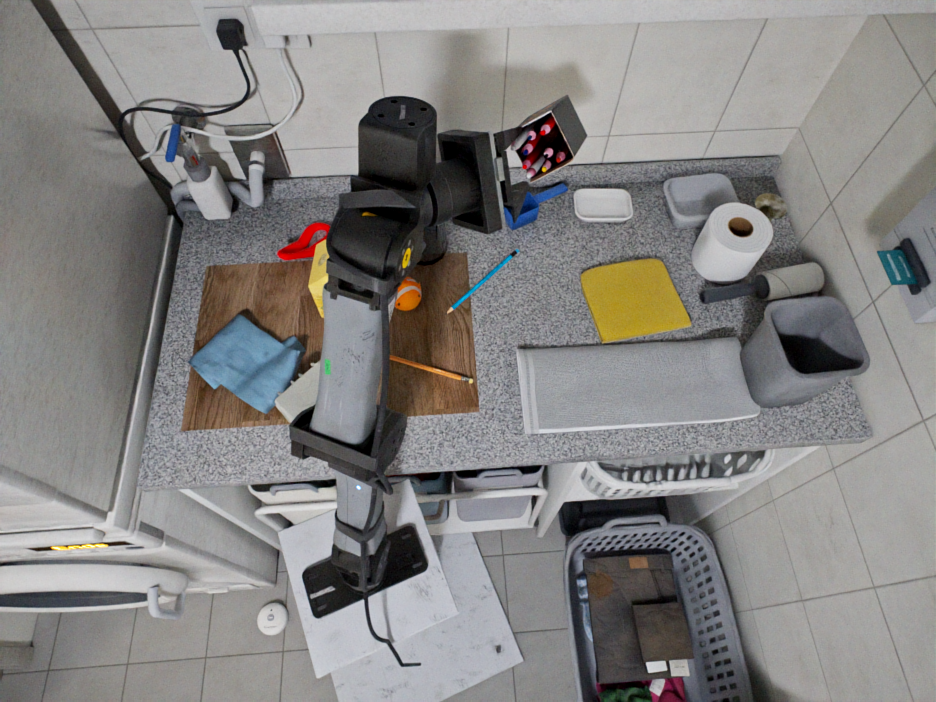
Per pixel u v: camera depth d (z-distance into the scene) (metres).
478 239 1.159
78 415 0.849
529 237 1.163
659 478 1.439
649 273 1.109
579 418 0.995
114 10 0.868
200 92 0.999
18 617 1.596
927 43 0.851
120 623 1.663
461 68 0.995
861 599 1.062
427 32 0.934
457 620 1.667
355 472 0.632
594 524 1.798
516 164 1.197
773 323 0.973
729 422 0.999
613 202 1.199
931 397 0.881
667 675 1.527
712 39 0.981
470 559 1.739
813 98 1.105
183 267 1.120
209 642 1.645
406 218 0.561
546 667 1.629
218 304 1.085
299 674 1.614
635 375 1.019
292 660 1.628
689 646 1.548
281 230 1.162
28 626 1.630
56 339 0.811
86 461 0.861
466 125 1.101
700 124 1.140
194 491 1.102
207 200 1.088
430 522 1.671
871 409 1.009
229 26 0.864
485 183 0.624
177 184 1.148
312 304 1.088
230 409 0.996
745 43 0.992
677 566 1.725
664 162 1.201
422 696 1.584
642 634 1.553
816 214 1.126
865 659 1.061
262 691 1.595
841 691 1.134
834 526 1.127
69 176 0.860
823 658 1.186
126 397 0.977
